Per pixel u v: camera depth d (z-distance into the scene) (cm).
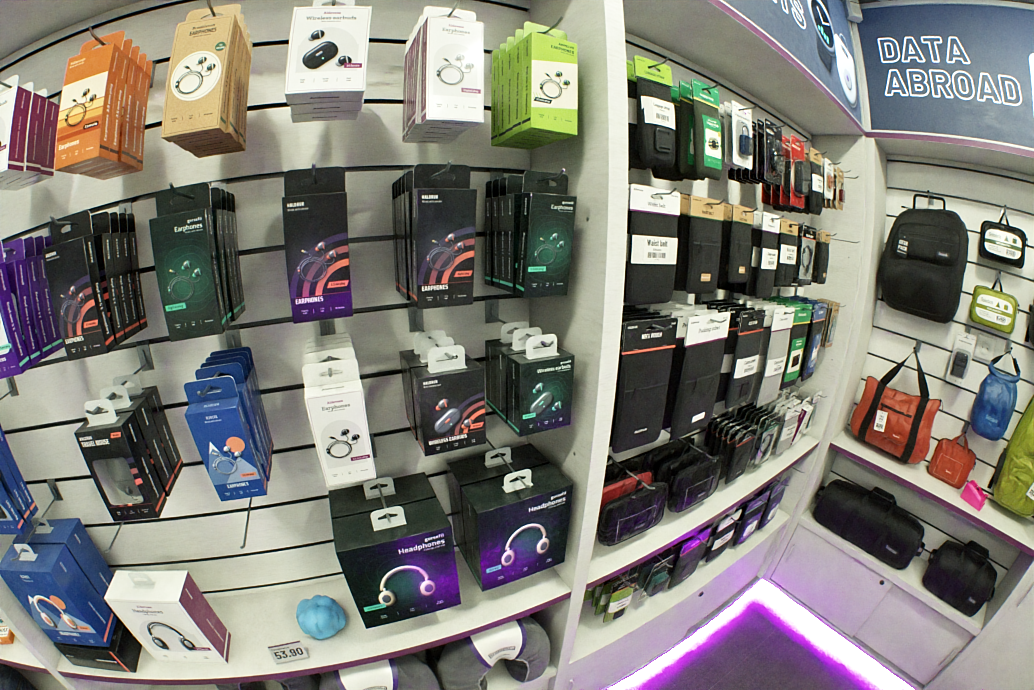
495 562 63.0
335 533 51.2
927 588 76.5
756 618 138.9
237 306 44.4
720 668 118.2
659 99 52.3
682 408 76.1
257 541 63.3
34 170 21.0
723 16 49.6
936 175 76.6
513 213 53.0
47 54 18.4
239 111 34.9
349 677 58.7
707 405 80.9
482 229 66.2
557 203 50.1
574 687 98.8
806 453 119.3
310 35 29.5
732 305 85.6
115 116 24.2
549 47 41.7
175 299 33.5
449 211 43.4
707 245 66.8
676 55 71.3
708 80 77.4
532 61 41.6
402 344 66.2
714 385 80.1
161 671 39.5
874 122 82.2
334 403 44.7
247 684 60.5
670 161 57.1
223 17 24.0
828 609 116.6
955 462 79.2
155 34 29.9
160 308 45.7
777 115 93.0
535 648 75.4
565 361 56.9
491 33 54.5
